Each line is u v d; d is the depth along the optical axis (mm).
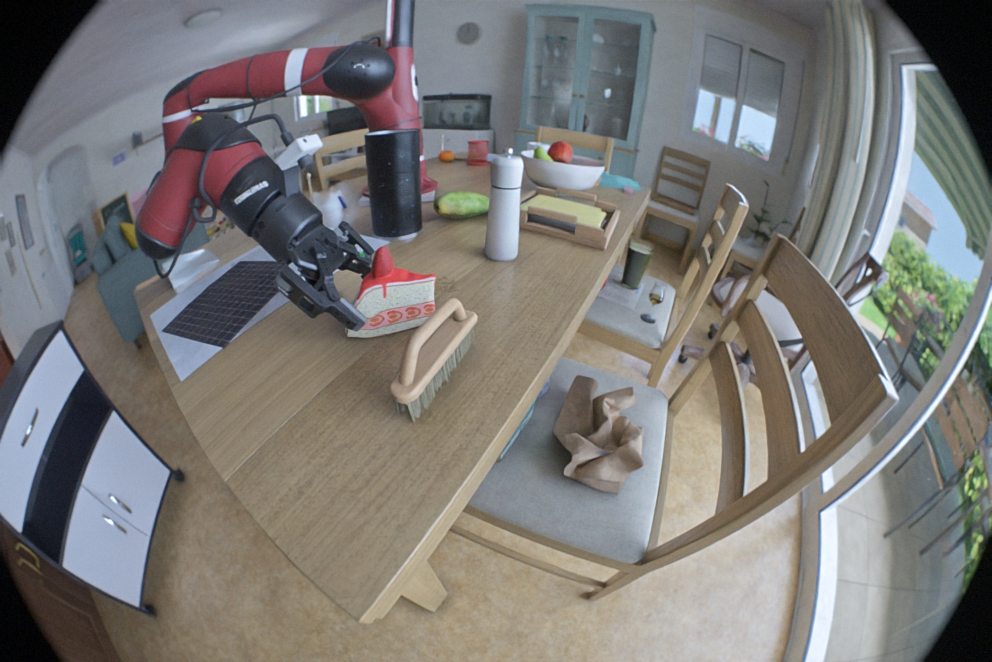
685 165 2148
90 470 373
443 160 1176
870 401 147
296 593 673
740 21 1033
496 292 451
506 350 364
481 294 446
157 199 206
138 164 2234
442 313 287
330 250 332
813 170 1281
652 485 544
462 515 931
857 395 174
